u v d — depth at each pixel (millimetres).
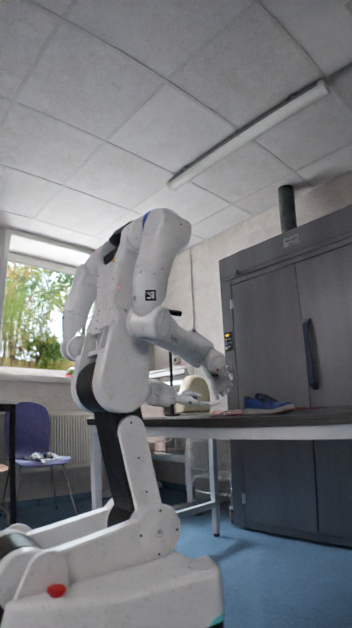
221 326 3269
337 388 1812
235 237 3284
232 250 3291
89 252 3612
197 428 1162
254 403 1184
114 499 999
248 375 2253
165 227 931
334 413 827
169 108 1905
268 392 2126
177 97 1828
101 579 749
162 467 3598
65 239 3386
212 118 1995
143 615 678
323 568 1451
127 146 2199
